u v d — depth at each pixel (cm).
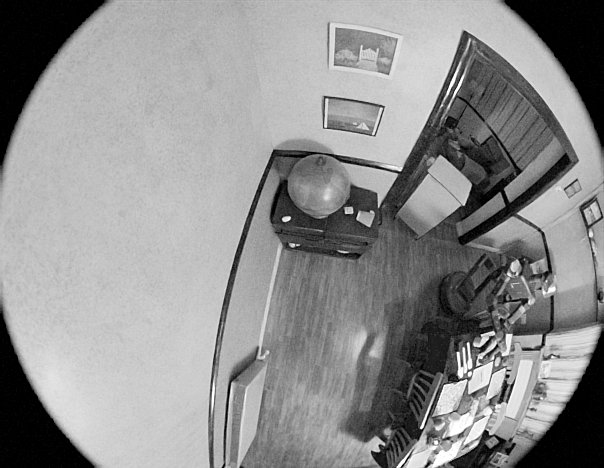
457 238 186.9
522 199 75.9
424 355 135.2
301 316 164.2
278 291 174.2
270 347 152.7
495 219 117.5
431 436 48.8
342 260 184.0
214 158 54.9
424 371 89.6
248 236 100.8
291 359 147.6
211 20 19.1
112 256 22.3
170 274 42.3
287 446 101.1
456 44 20.8
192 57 24.5
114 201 21.5
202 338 59.0
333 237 132.3
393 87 56.8
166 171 35.1
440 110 56.0
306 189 92.3
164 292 39.6
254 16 29.9
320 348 151.2
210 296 66.0
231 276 82.7
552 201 46.3
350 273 178.5
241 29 33.0
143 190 29.1
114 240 22.7
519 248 129.7
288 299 171.0
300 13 29.5
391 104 66.2
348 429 109.8
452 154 192.8
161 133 29.0
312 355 148.7
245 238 92.6
